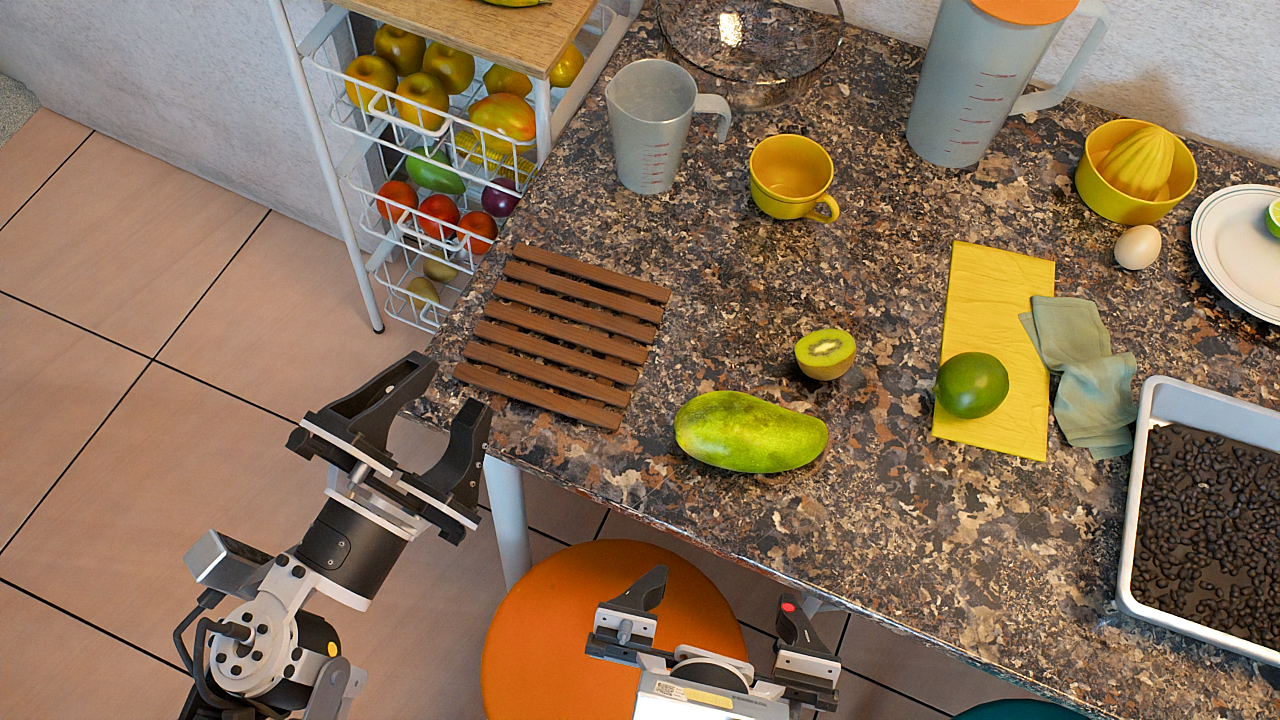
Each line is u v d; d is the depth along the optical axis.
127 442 1.765
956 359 0.970
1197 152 1.185
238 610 0.605
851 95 1.204
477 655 1.615
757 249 1.088
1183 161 1.128
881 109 1.195
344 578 0.606
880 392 1.010
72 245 1.957
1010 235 1.113
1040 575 0.925
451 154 1.885
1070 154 1.175
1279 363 1.048
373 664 1.601
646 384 1.002
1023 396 1.012
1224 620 0.899
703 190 1.124
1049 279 1.083
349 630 1.625
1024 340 1.044
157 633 1.609
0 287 1.904
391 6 1.157
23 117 2.101
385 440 0.610
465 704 1.578
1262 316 1.053
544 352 1.001
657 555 1.231
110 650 1.593
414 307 1.768
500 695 1.142
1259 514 0.950
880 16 1.259
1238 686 0.884
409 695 1.581
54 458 1.744
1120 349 1.048
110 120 2.017
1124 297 1.080
